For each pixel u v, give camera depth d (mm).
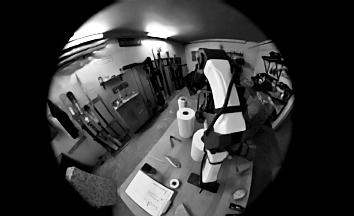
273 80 696
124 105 1255
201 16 697
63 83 396
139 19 644
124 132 1742
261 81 1074
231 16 445
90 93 883
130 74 1509
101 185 494
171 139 591
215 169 189
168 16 725
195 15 688
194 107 2095
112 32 691
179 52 2906
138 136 1605
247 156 289
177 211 182
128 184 329
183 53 3220
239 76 2493
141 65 1670
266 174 360
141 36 1264
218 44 2193
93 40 539
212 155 178
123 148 1373
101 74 964
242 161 311
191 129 524
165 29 1287
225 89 126
